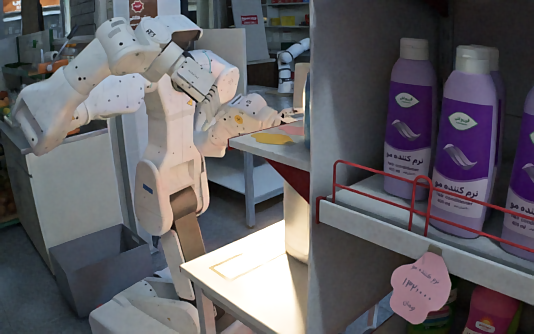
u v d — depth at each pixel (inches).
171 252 57.50
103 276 85.23
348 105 25.42
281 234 45.18
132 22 97.38
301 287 36.17
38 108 31.95
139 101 43.48
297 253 39.83
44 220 88.30
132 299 65.57
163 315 61.29
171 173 54.65
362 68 25.56
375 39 25.84
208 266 39.62
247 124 49.33
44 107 31.92
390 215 22.00
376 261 32.65
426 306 18.67
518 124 28.67
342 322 32.24
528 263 16.63
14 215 120.56
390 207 22.90
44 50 123.34
